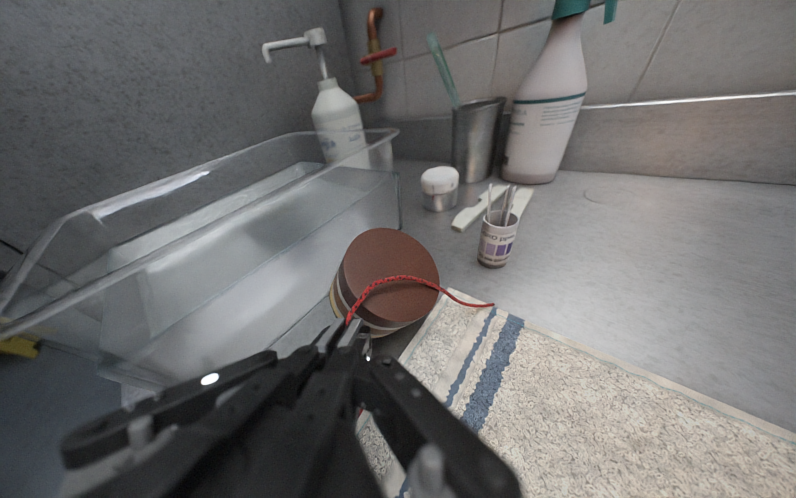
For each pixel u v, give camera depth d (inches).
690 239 9.23
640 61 11.47
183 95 13.77
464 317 8.44
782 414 5.14
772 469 4.51
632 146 12.89
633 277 8.46
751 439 4.86
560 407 5.90
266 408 2.59
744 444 4.82
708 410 5.32
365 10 18.77
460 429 2.22
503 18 13.76
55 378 55.98
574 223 11.35
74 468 2.30
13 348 61.13
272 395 2.70
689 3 9.79
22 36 9.62
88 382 52.94
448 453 1.99
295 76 18.08
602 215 11.38
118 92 11.95
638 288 8.10
